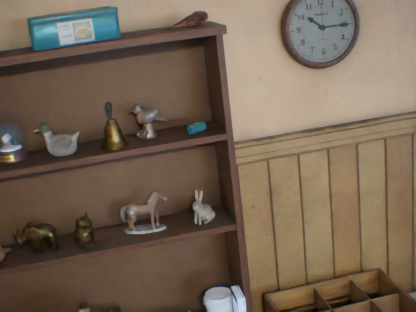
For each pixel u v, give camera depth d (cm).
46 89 165.5
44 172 171.8
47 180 172.6
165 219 180.1
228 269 193.2
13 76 162.6
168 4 169.4
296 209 194.7
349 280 198.8
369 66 187.9
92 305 186.4
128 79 169.7
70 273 181.9
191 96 175.0
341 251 202.9
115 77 168.8
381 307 187.2
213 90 169.2
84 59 165.6
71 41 149.0
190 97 175.0
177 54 170.8
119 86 169.7
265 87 182.4
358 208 200.1
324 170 193.1
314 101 187.1
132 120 173.2
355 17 179.0
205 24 161.9
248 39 177.2
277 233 195.6
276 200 192.3
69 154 160.3
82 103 168.8
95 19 149.1
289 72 182.7
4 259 165.8
